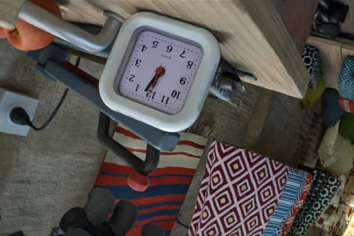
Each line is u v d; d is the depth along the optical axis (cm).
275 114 184.2
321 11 80.3
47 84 68.1
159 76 25.6
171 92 25.3
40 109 68.8
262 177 97.2
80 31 27.7
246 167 93.5
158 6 23.0
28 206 73.6
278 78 31.0
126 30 24.7
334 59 116.3
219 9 19.0
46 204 78.2
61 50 49.4
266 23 20.9
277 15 22.2
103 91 24.7
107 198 14.6
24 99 60.8
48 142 73.2
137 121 35.7
